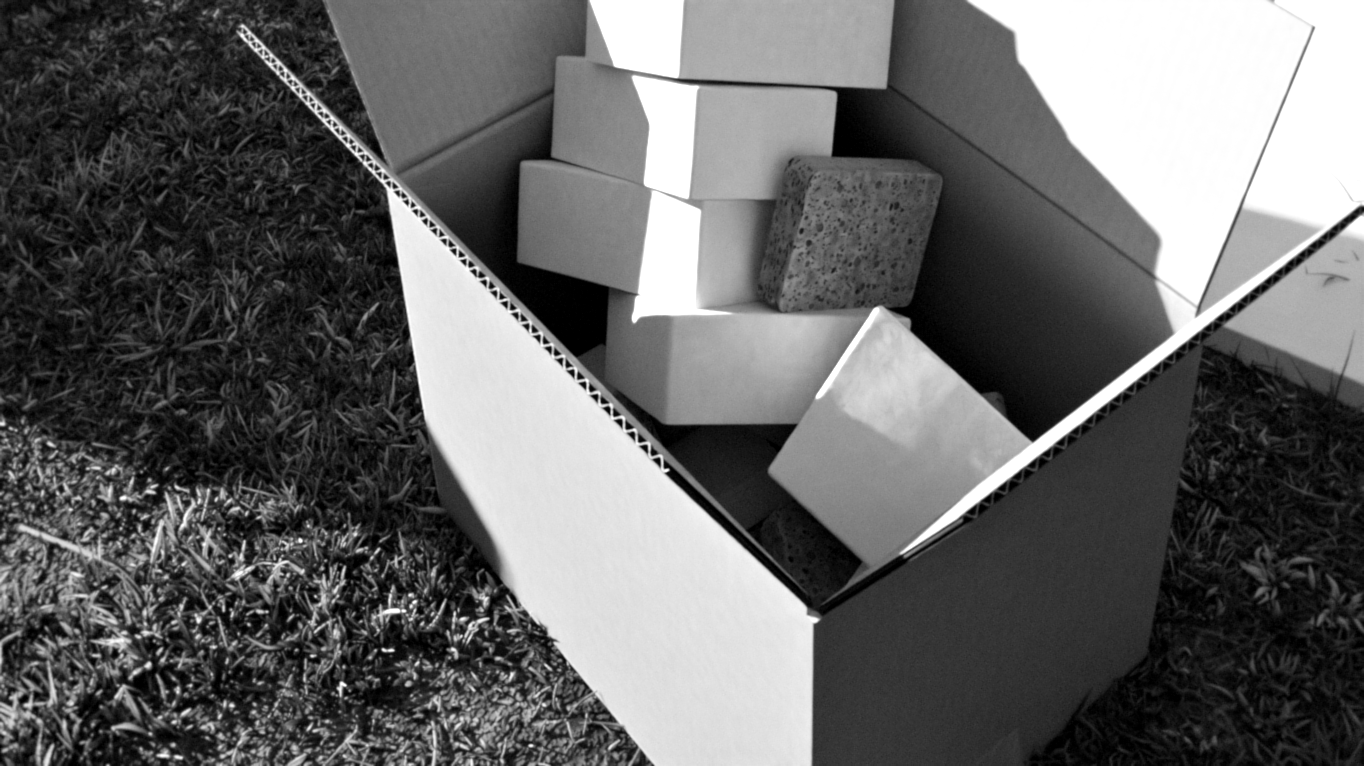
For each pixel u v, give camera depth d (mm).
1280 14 794
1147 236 851
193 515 1075
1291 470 1059
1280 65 795
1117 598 914
